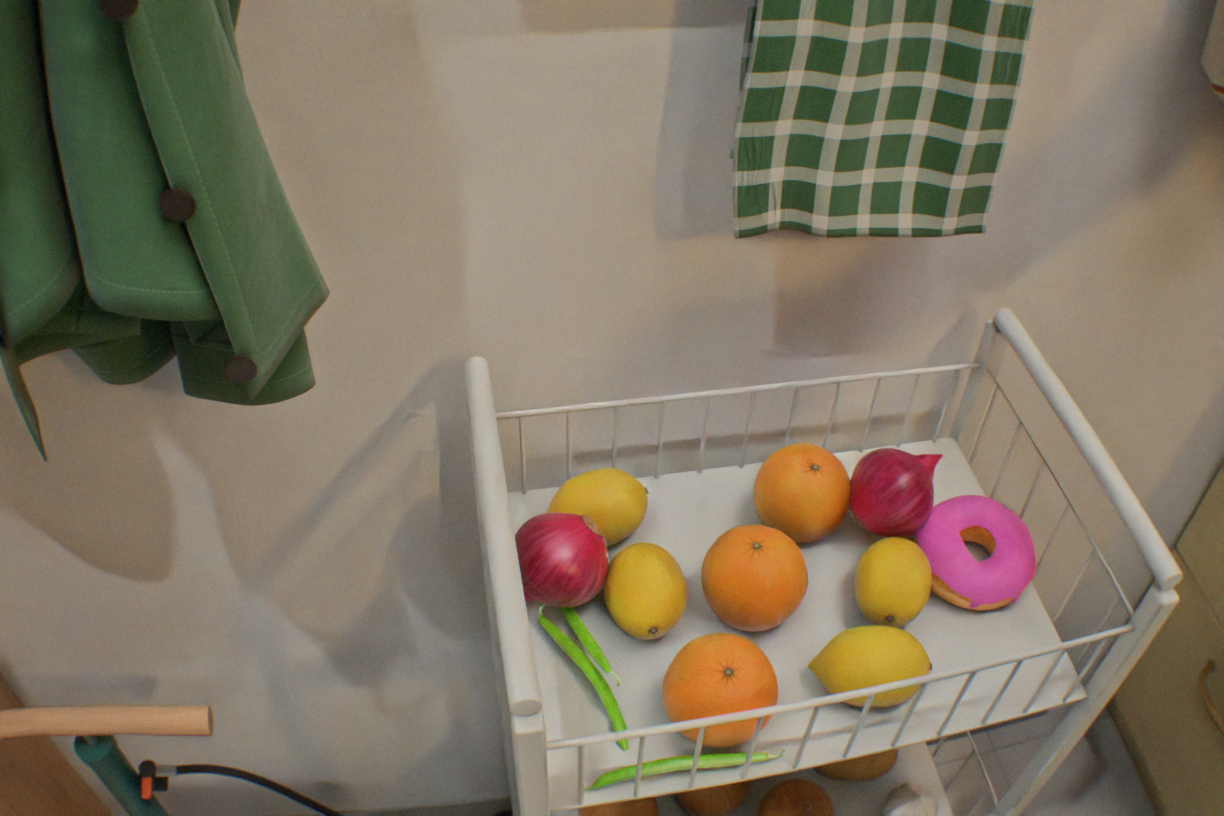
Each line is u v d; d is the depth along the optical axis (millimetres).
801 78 583
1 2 370
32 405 524
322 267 686
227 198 465
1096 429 965
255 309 512
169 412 746
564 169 669
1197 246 815
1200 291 856
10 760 908
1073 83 679
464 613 977
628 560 711
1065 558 1124
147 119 421
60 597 869
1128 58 669
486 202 675
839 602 749
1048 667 700
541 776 569
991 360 808
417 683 1049
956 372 819
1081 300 835
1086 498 1047
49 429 733
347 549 886
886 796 935
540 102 632
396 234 679
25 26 390
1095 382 914
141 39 390
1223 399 980
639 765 600
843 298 787
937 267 781
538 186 674
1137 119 709
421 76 604
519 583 584
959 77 597
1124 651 631
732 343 800
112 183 427
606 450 856
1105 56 665
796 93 589
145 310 466
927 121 625
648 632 691
